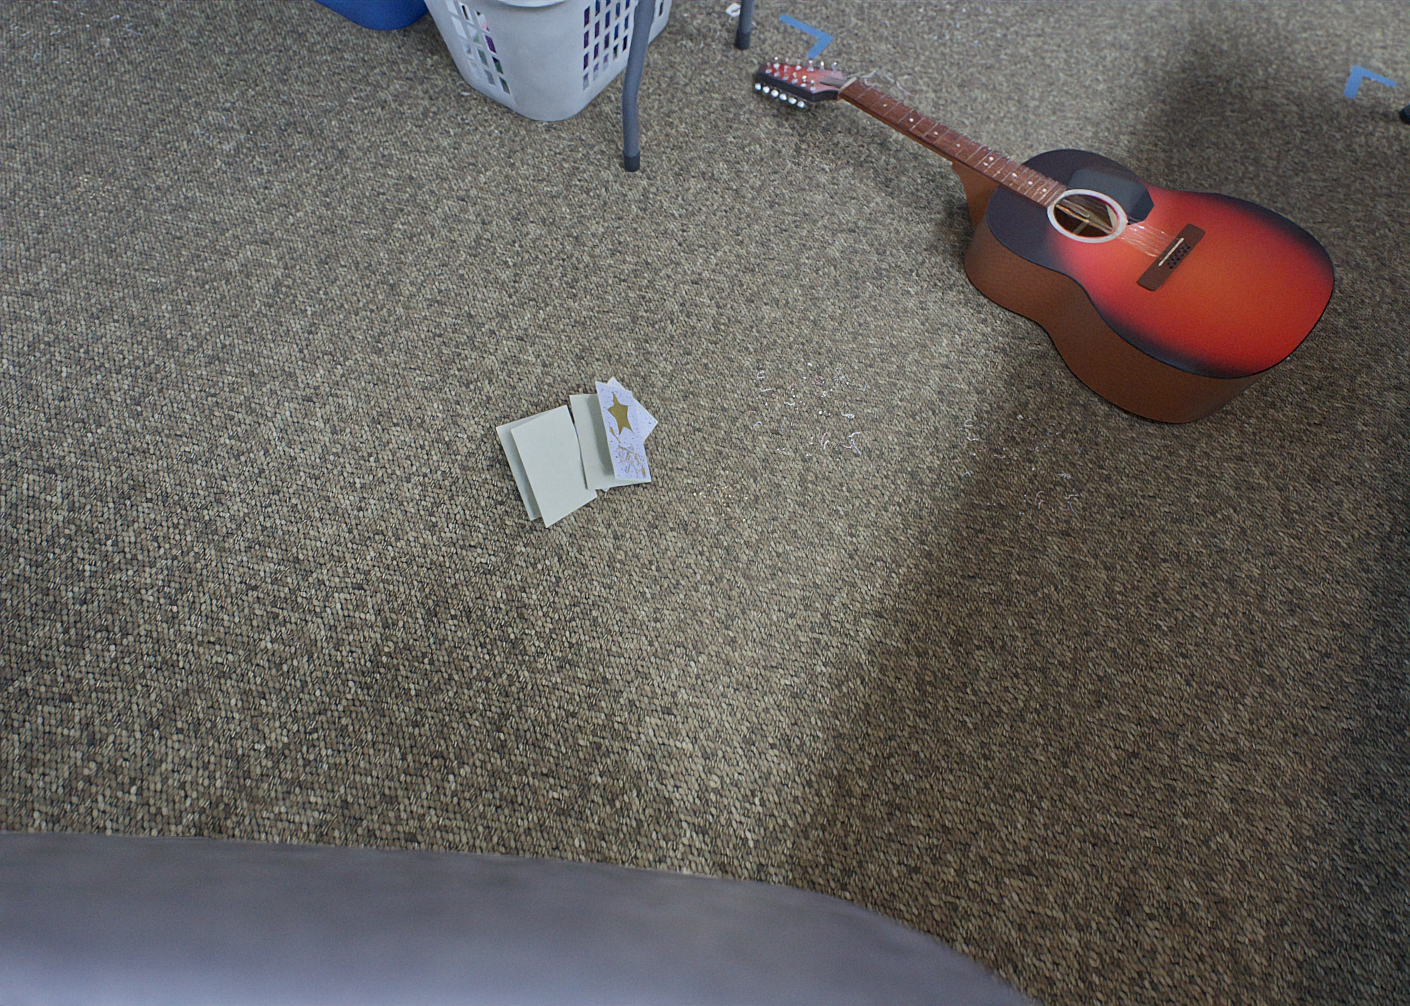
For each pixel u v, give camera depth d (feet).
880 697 3.118
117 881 0.961
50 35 4.598
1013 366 3.969
